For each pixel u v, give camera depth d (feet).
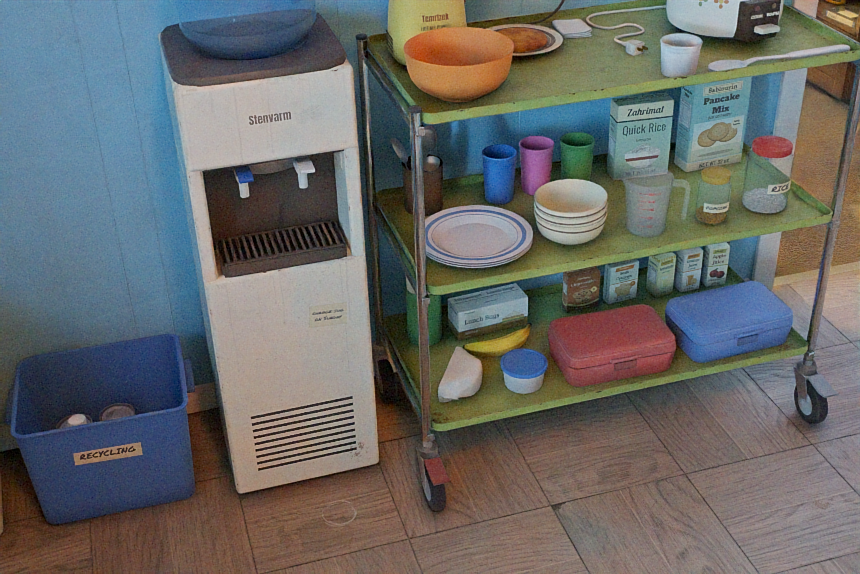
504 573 7.125
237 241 7.048
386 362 8.529
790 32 7.320
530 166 7.804
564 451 8.098
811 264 10.167
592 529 7.430
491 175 7.713
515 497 7.709
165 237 7.833
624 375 7.824
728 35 7.089
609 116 8.378
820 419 8.128
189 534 7.502
